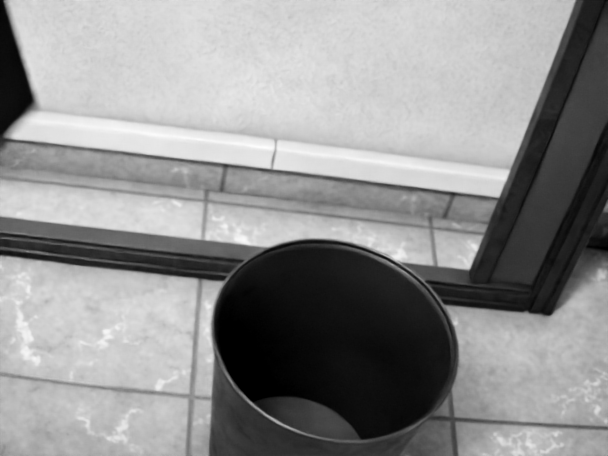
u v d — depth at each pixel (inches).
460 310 57.54
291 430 37.89
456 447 51.45
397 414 46.85
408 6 51.01
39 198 57.42
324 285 46.09
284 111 56.19
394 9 51.16
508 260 55.64
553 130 49.49
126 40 52.42
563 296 59.65
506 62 53.65
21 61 3.95
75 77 54.17
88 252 54.11
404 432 38.64
